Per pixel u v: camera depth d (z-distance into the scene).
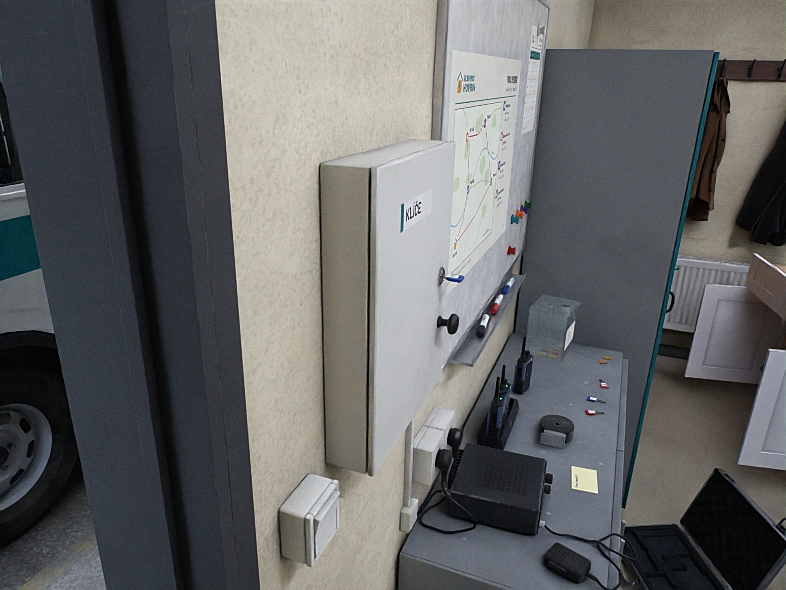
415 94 0.895
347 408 0.744
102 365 0.542
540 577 1.141
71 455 2.426
